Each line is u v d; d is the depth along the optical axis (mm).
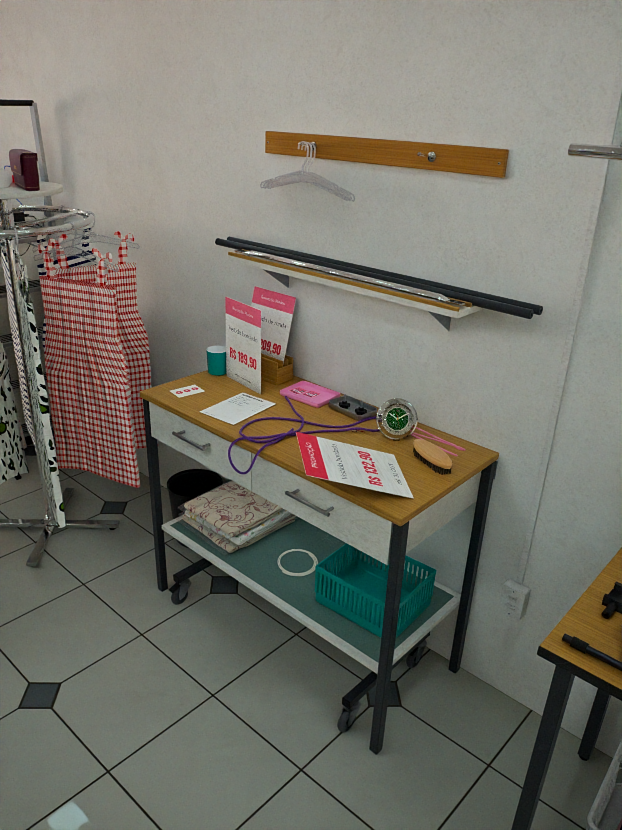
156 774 1934
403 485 1780
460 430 2064
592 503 1835
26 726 2063
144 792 1880
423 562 2330
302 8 2000
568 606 1982
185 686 2236
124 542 2952
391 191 1981
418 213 1941
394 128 1911
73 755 1978
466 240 1863
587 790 1927
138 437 3039
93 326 2475
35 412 2555
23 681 2224
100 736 2044
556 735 1460
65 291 2465
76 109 2954
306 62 2049
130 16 2533
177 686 2235
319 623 2092
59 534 2988
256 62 2182
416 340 2077
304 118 2118
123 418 2592
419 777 1955
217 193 2492
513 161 1707
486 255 1835
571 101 1569
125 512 3166
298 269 2084
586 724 1973
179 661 2336
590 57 1512
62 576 2726
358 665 2349
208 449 2149
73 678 2247
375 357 2208
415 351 2092
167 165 2640
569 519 1897
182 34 2373
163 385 2365
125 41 2595
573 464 1840
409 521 1753
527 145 1671
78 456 2764
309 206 2210
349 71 1956
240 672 2301
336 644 2024
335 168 2094
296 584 2259
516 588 2055
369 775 1957
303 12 2002
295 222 2273
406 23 1791
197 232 2635
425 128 1846
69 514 3133
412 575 2322
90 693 2192
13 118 3353
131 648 2382
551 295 1744
